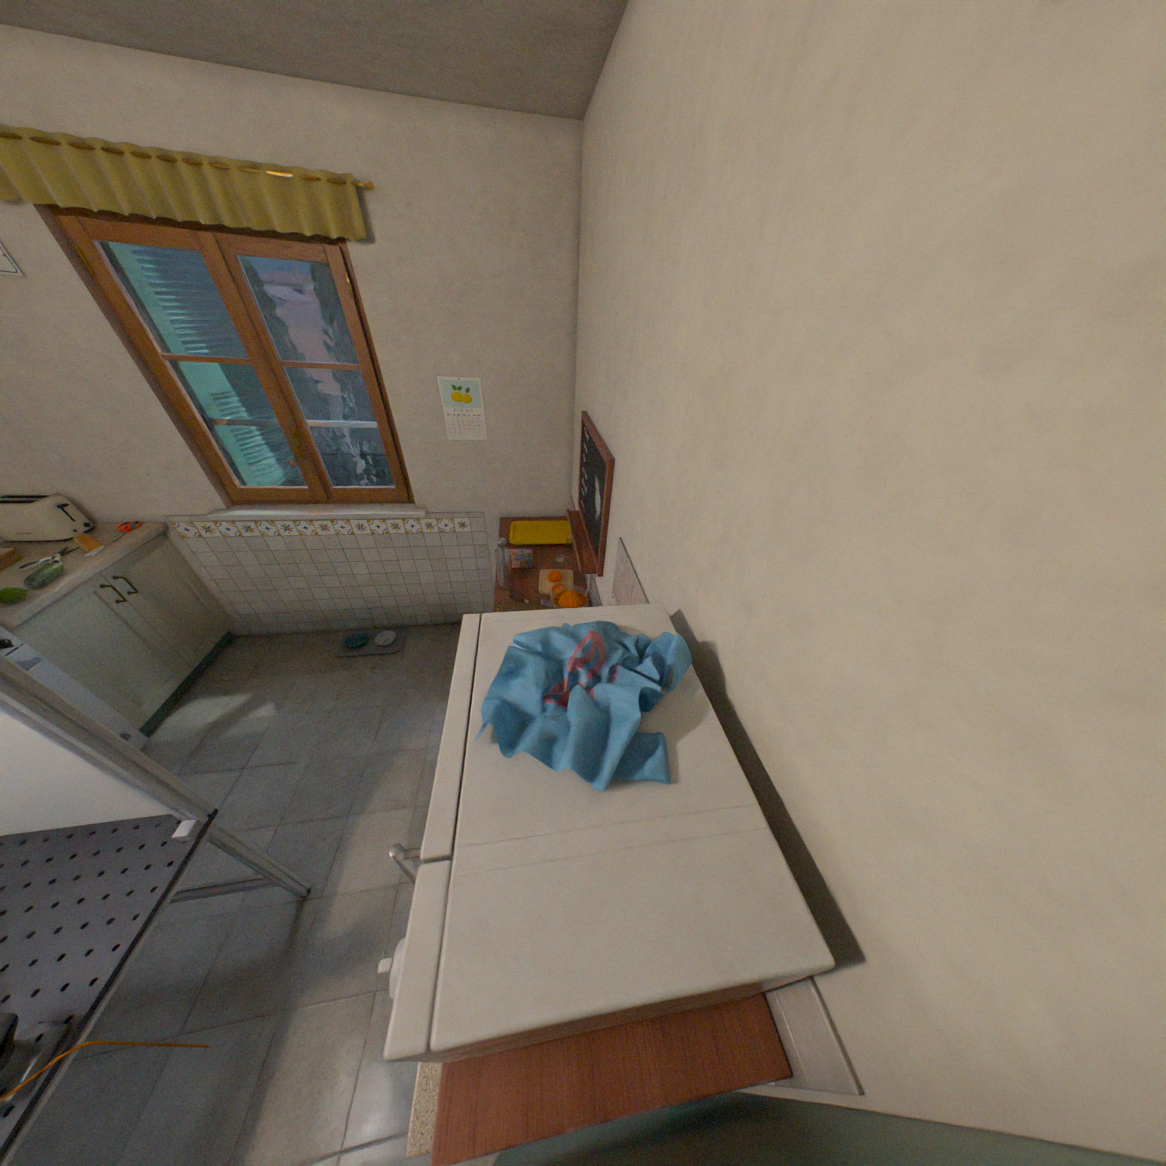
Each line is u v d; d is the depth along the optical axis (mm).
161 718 2114
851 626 327
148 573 2021
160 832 1060
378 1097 1181
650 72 736
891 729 297
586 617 622
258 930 1460
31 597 1568
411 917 319
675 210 647
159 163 1312
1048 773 210
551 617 618
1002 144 221
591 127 1266
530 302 1695
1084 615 194
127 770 886
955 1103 272
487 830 369
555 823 376
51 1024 794
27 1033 780
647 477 851
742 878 348
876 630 304
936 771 266
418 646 2619
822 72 341
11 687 708
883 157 288
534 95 1252
